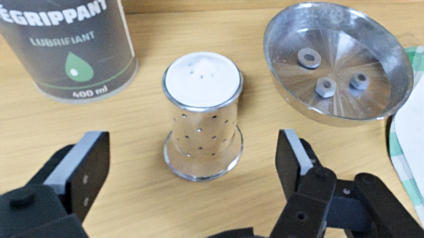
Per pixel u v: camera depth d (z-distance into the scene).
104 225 0.174
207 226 0.190
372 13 0.412
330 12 0.326
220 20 0.312
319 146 0.252
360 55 0.327
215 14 0.316
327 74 0.293
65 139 0.197
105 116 0.214
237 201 0.205
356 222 0.113
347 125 0.250
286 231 0.077
